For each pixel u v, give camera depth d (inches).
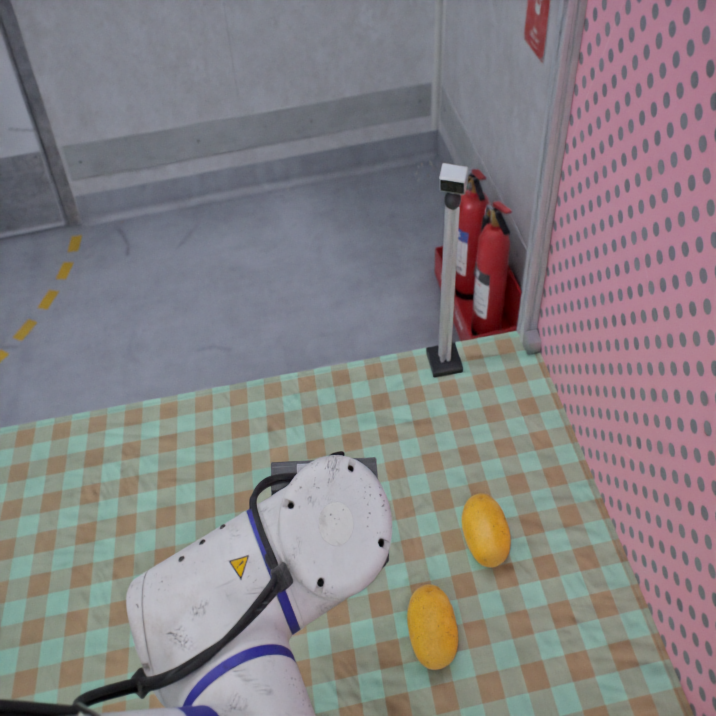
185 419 51.22
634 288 38.09
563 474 46.91
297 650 40.37
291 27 116.99
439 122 132.46
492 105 103.86
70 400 102.53
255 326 110.33
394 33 121.43
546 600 41.57
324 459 23.94
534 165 91.84
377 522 23.43
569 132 43.86
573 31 40.61
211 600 22.48
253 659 21.35
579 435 48.13
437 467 47.69
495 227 94.61
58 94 114.95
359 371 53.36
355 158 133.64
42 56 111.07
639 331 38.11
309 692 38.89
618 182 38.43
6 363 107.72
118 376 105.04
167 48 114.56
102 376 105.19
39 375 105.87
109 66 114.18
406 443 49.03
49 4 107.02
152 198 129.17
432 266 117.28
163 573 23.42
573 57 41.26
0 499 47.63
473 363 53.36
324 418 50.71
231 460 48.79
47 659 40.68
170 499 47.04
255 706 20.41
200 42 115.16
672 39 31.86
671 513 37.07
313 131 128.36
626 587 41.85
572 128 43.36
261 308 112.80
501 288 99.30
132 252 123.03
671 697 37.90
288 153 130.10
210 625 21.99
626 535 42.75
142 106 119.12
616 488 43.34
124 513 46.53
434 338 107.04
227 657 21.31
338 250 120.91
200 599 22.55
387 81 126.23
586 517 44.85
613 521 44.36
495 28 98.42
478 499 43.26
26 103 114.30
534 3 84.69
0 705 17.24
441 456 48.23
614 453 43.02
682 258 33.19
